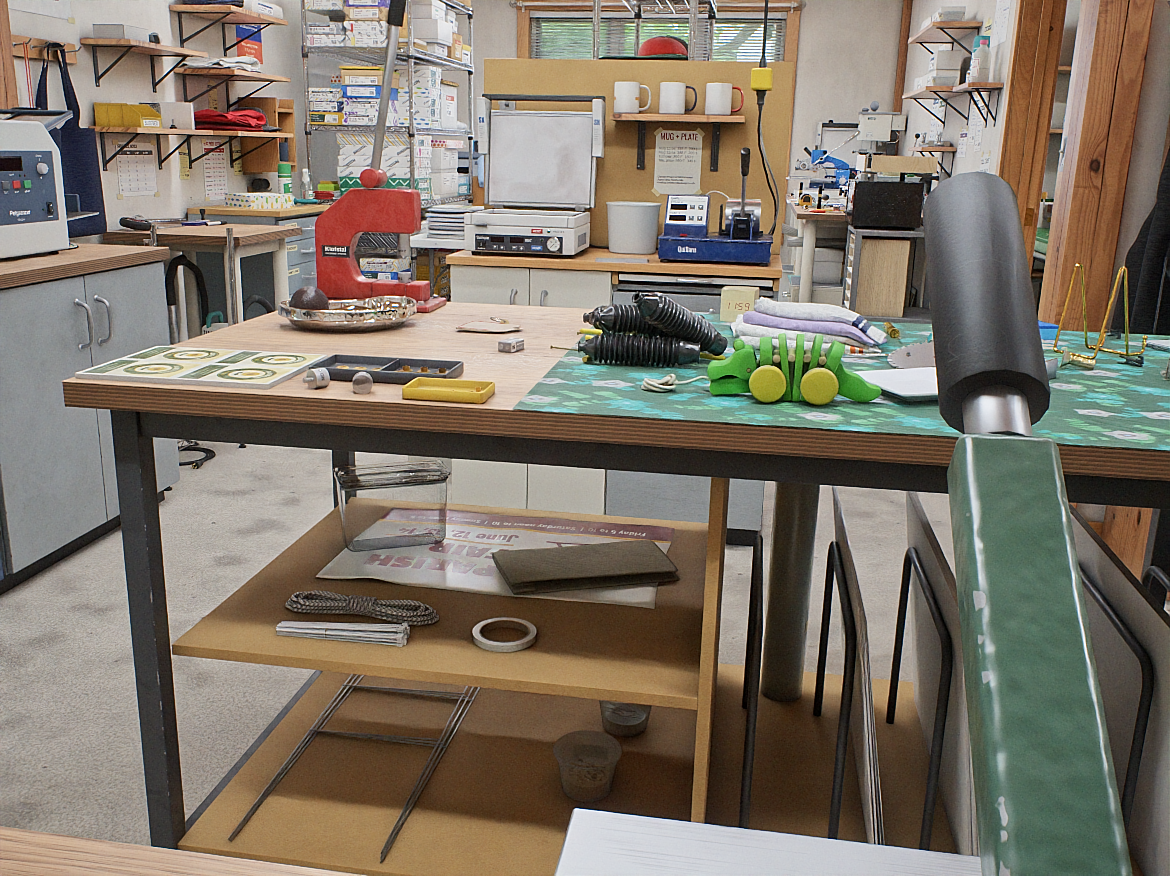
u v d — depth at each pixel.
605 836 0.371
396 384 1.473
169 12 4.622
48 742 2.181
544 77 3.467
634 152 3.480
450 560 1.968
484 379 1.518
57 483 2.984
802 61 7.544
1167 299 2.843
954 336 0.276
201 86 4.925
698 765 1.523
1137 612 1.600
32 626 2.694
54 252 3.168
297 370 1.518
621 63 3.416
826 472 1.351
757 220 3.216
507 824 1.745
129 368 1.498
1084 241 3.050
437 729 2.023
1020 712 0.210
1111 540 3.274
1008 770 0.203
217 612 1.732
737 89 3.313
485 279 3.222
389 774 1.875
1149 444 1.251
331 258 2.148
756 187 3.445
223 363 1.547
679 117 3.305
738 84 3.374
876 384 1.451
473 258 3.196
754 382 1.397
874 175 4.826
